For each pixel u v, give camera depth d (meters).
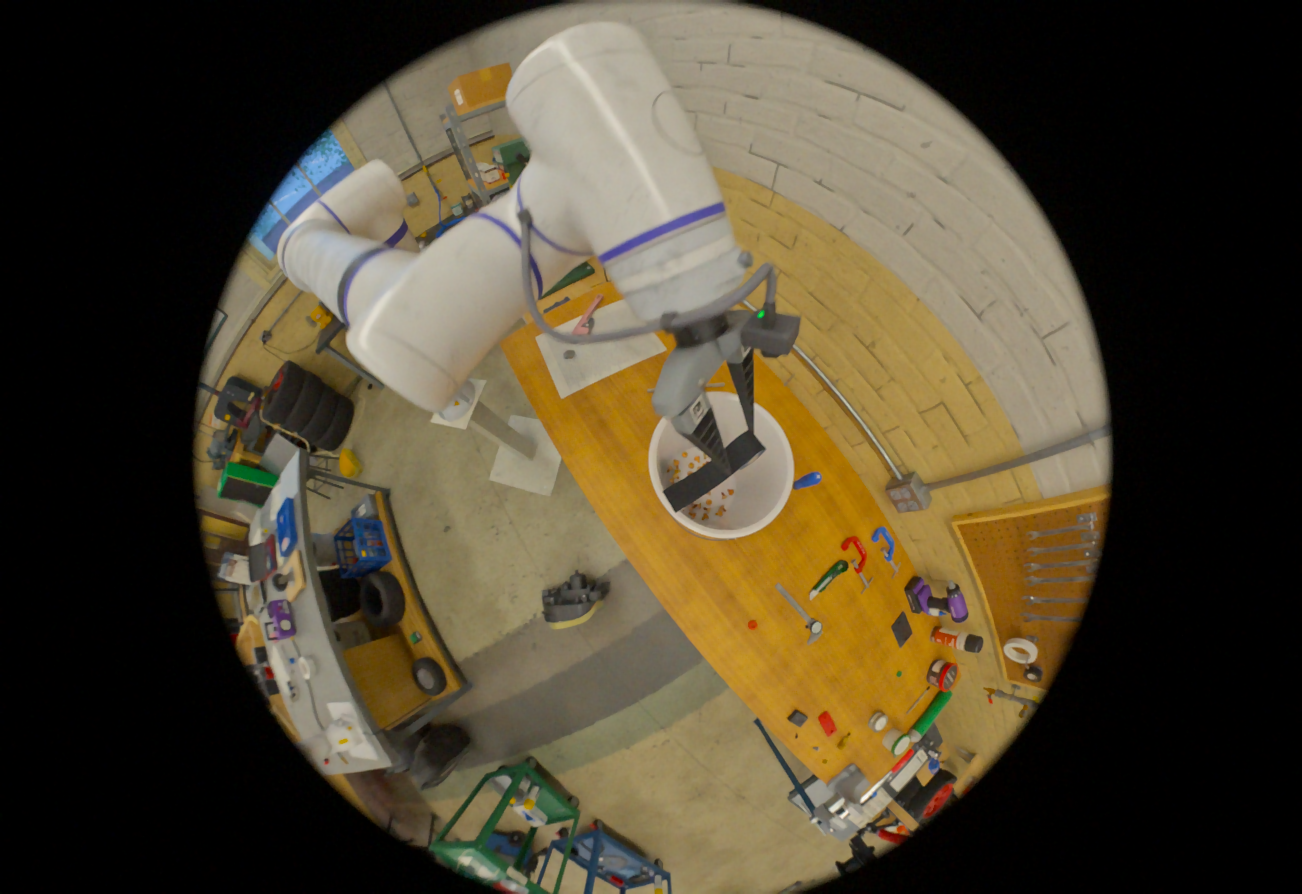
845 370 0.568
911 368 0.397
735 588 0.620
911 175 0.165
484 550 1.463
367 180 0.156
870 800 0.308
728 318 0.205
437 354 0.130
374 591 1.115
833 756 0.419
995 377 0.230
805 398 0.763
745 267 0.135
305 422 1.217
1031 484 0.206
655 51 0.208
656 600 1.404
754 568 0.635
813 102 0.173
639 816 0.851
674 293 0.144
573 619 1.120
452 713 1.064
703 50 0.170
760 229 0.501
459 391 0.842
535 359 0.825
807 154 0.272
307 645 0.440
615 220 0.111
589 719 1.147
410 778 0.724
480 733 1.036
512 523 1.523
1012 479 0.248
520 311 0.181
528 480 1.591
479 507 1.546
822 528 0.664
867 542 0.647
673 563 0.641
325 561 1.020
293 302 0.851
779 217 0.436
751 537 0.660
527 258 0.144
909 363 0.396
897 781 0.330
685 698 1.207
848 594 0.602
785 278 0.551
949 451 0.387
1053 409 0.136
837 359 0.572
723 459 0.290
